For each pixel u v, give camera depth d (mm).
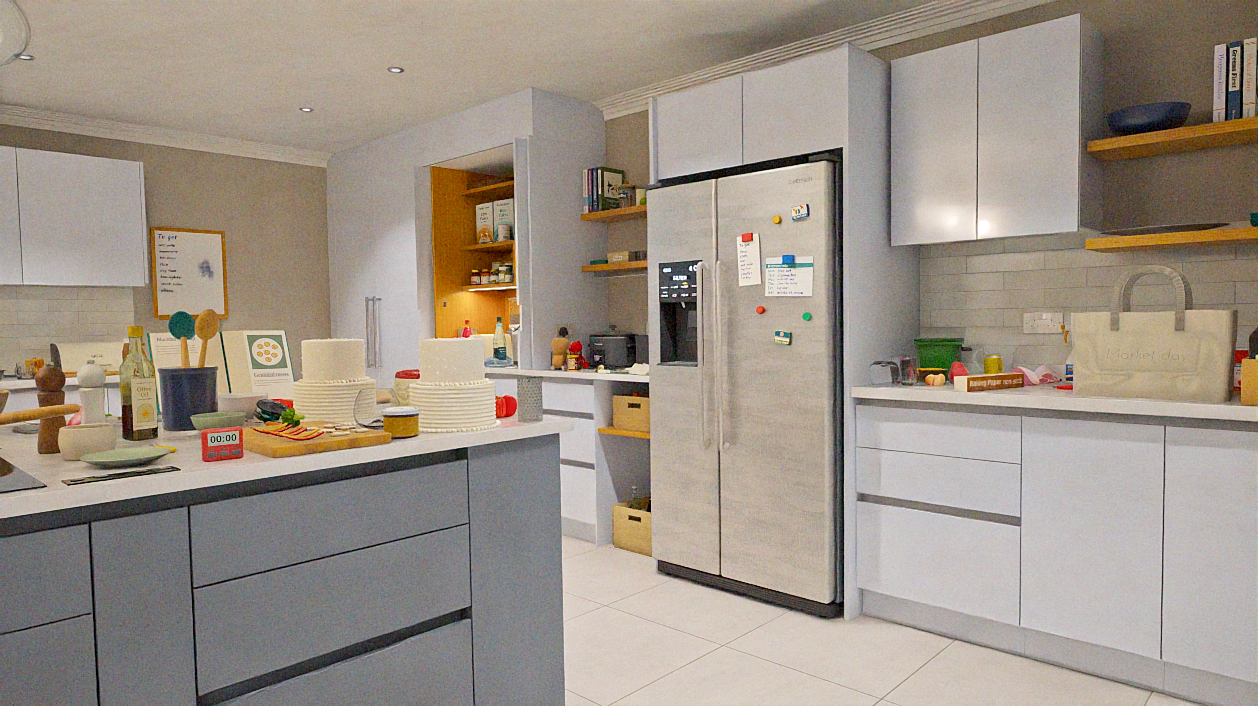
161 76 4014
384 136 5375
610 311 4753
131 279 4748
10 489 1246
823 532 2992
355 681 1648
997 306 3209
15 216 4335
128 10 3174
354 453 1614
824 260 2936
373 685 1678
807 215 2964
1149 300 2847
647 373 3787
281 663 1534
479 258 5279
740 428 3235
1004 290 3187
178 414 1937
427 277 5045
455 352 1868
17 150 4335
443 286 5079
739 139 3306
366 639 1664
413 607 1745
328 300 6011
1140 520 2389
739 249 3189
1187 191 2761
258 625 1500
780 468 3111
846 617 3034
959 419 2750
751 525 3220
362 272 5607
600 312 4711
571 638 2906
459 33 3485
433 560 1780
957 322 3322
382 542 1687
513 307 5381
